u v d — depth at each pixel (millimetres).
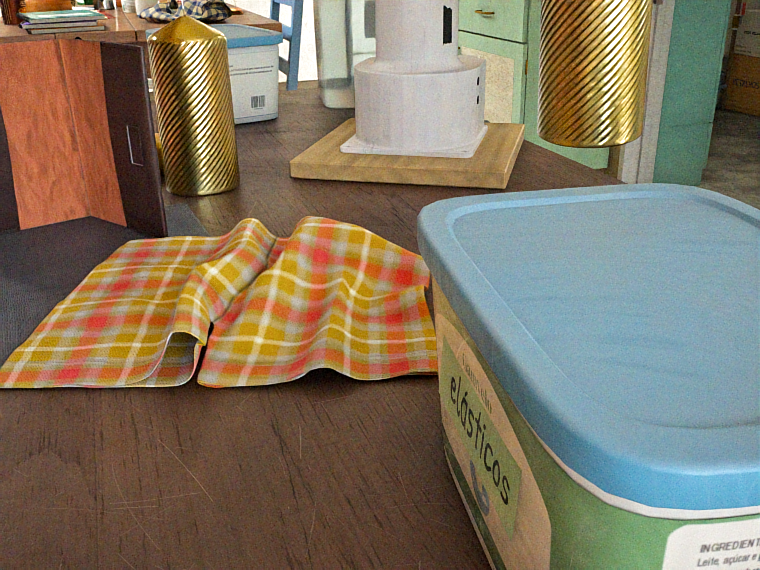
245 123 974
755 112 4671
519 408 196
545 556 208
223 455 338
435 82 715
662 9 2744
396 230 600
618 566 182
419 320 446
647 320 222
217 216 639
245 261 491
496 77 2948
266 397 381
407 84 715
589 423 172
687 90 3180
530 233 290
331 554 282
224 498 312
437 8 712
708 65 3168
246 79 948
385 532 292
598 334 214
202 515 303
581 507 184
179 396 384
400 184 714
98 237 594
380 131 743
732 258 263
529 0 2682
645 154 2953
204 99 662
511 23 2785
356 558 280
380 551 283
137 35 2248
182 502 310
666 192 328
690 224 295
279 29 2372
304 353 409
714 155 3844
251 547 286
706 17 3080
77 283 513
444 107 727
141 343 428
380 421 360
